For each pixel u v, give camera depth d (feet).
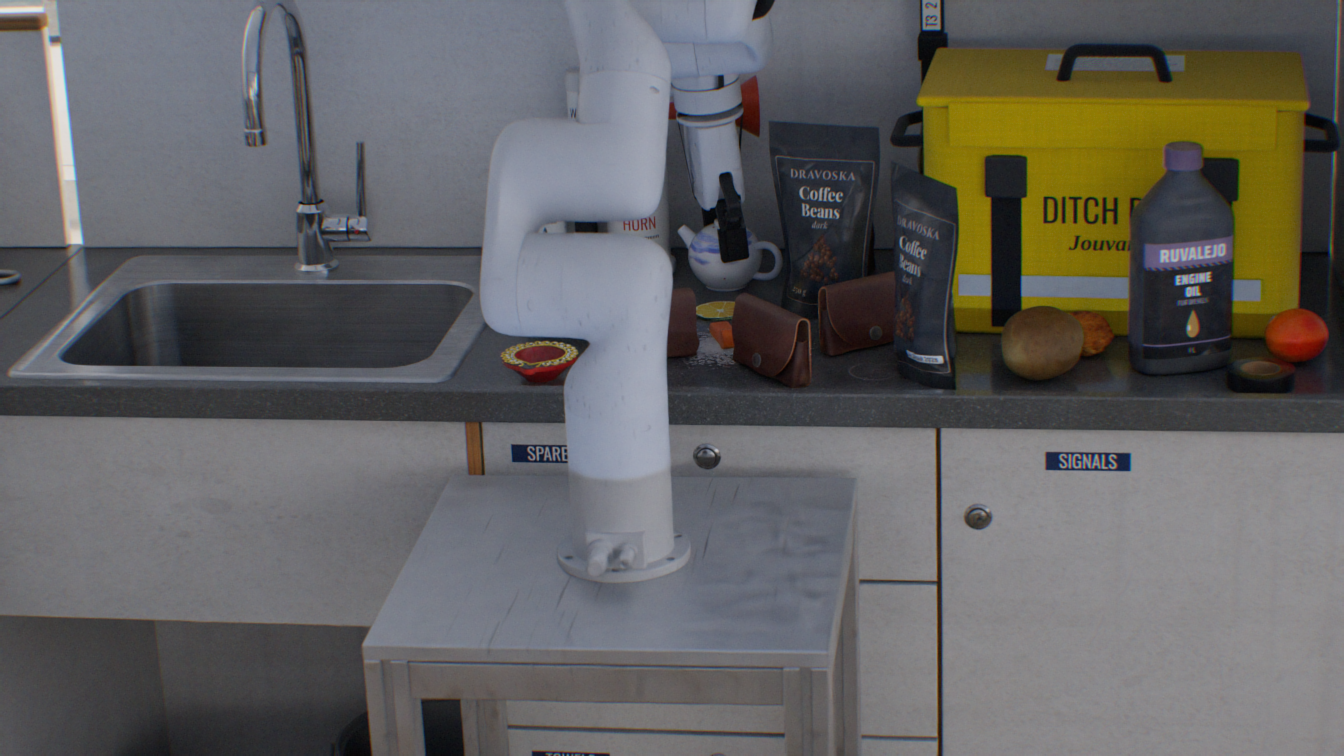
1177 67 9.739
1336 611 9.141
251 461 9.523
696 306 10.134
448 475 9.433
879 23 10.434
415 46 10.727
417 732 8.195
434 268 10.725
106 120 11.018
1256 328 9.554
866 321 9.606
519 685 8.018
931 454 9.154
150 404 9.457
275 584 9.676
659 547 8.436
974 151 9.517
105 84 10.965
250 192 11.037
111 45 10.904
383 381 9.527
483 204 10.914
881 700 9.494
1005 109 9.419
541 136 8.239
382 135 10.874
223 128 10.959
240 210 11.070
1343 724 9.280
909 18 10.411
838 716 9.290
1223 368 9.315
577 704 9.668
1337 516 9.025
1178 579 9.183
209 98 10.923
